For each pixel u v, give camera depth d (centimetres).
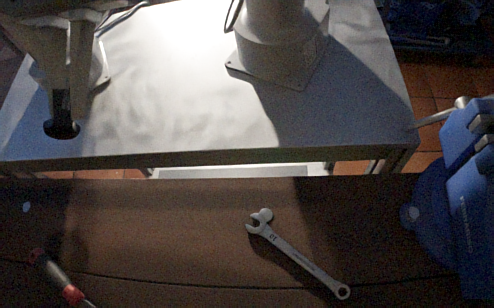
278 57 41.3
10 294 36.9
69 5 25.1
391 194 37.2
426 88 147.2
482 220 24.9
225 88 46.6
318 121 42.5
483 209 24.8
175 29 54.1
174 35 53.4
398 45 145.6
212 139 43.2
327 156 44.0
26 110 51.4
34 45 39.8
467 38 144.0
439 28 147.7
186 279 35.8
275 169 111.1
